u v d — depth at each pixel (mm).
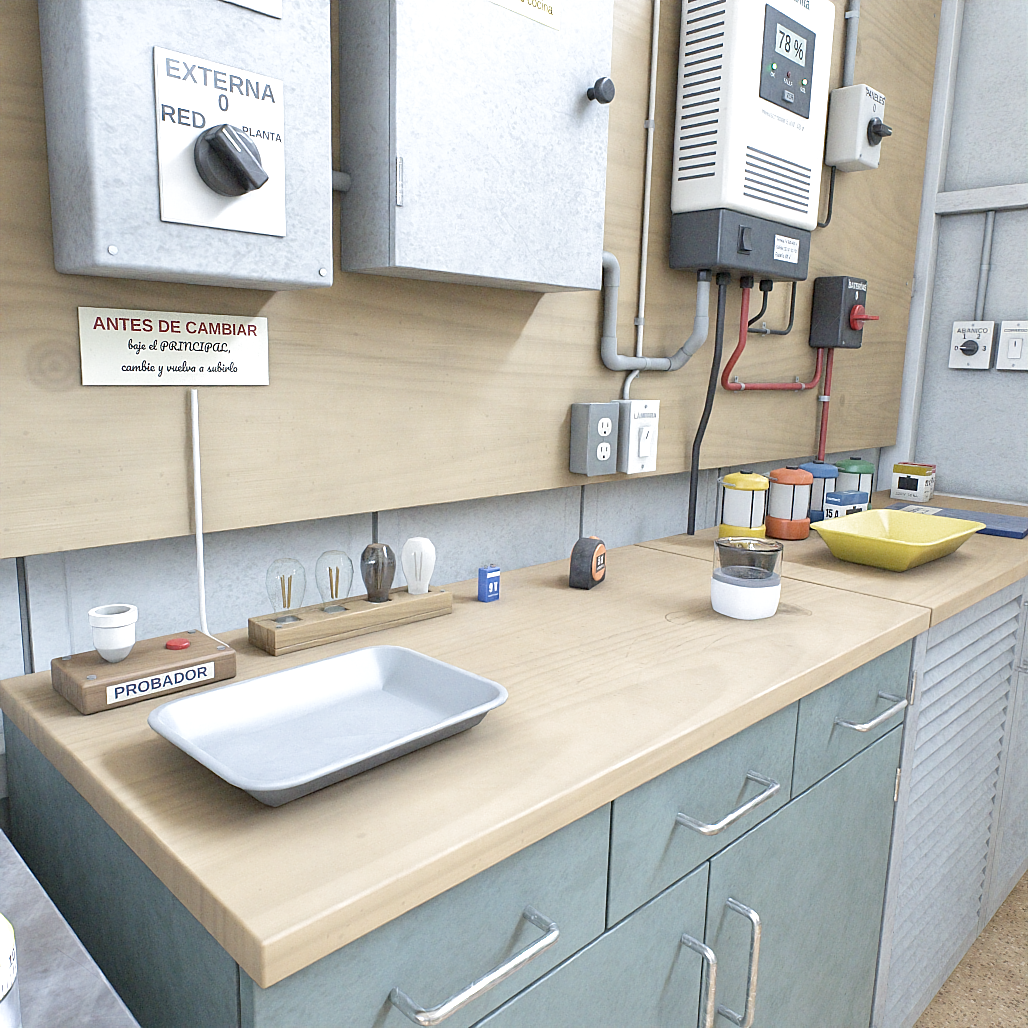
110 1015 398
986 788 1581
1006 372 2205
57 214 783
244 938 485
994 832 1670
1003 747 1626
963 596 1261
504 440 1261
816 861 1057
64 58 732
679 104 1399
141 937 615
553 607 1126
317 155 862
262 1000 498
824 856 1073
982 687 1485
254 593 1083
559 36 1075
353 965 544
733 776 871
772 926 992
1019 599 1572
